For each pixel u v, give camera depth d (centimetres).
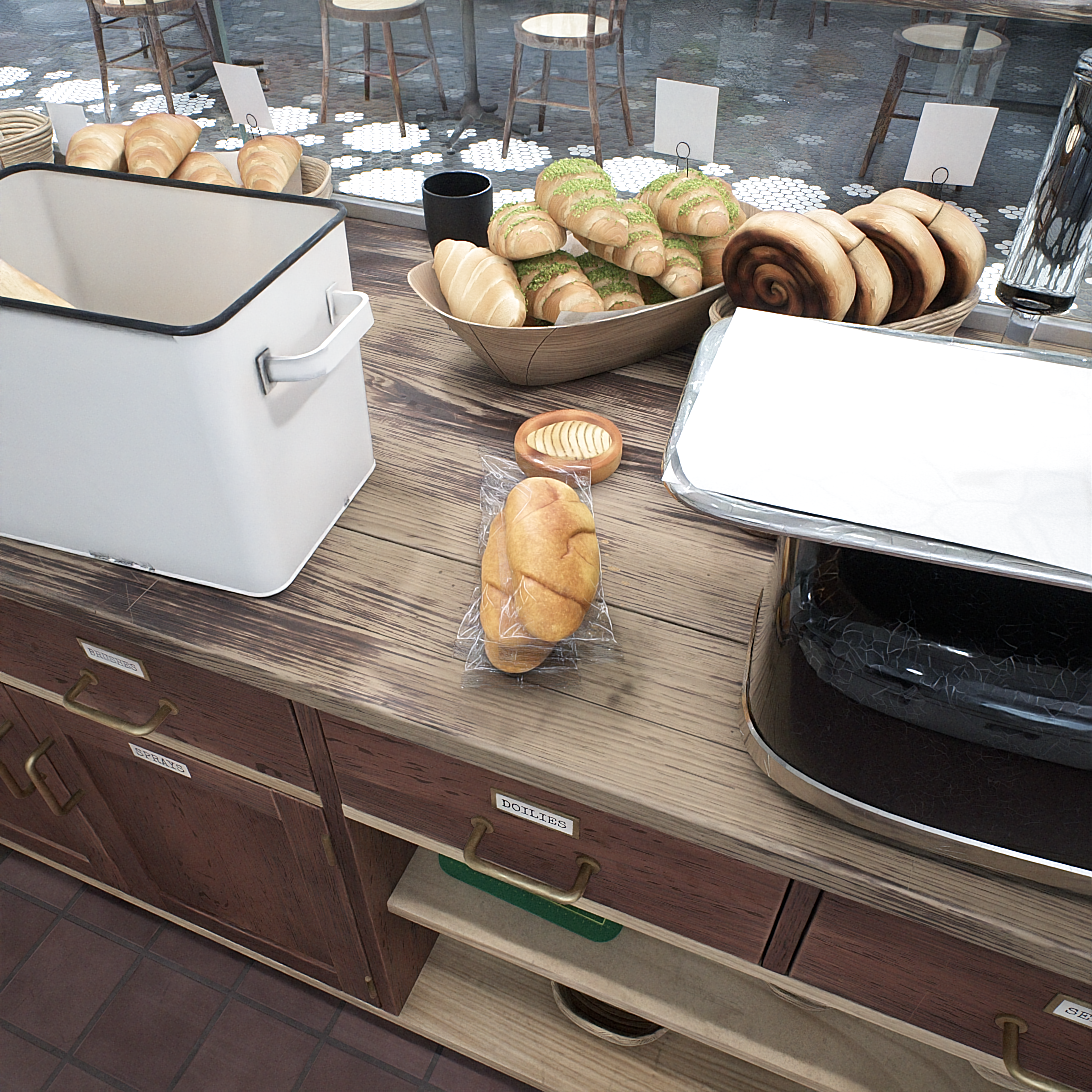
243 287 79.4
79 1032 124.8
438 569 76.3
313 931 107.6
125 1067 121.6
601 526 80.3
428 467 86.6
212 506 67.7
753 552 77.9
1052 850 52.5
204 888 113.2
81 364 61.7
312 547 77.5
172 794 97.2
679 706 65.9
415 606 73.2
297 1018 126.1
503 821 71.8
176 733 85.3
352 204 127.6
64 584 75.1
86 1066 121.7
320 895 97.6
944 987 62.7
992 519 45.8
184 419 62.3
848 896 57.9
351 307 70.7
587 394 95.8
